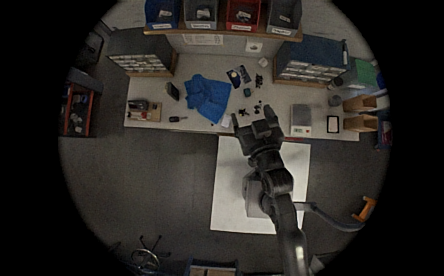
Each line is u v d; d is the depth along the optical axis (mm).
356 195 1670
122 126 1733
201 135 1725
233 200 815
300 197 815
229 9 491
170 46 791
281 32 472
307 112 829
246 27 465
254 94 860
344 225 434
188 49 844
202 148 1715
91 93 1575
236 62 874
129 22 606
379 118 1602
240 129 332
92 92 1589
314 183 1685
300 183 821
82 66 1795
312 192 1678
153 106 826
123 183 1686
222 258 1624
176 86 864
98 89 1683
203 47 819
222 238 1643
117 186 1683
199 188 1684
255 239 1641
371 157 1703
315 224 1649
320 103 857
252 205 643
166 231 1648
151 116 840
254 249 1632
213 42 767
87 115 1584
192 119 851
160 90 863
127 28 641
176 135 1725
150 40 635
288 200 260
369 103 751
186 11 448
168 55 779
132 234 1642
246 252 1630
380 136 1576
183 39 751
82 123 1578
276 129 319
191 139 1722
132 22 609
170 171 1697
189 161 1705
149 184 1686
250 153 317
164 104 857
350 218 1649
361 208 1656
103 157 1707
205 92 856
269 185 263
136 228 1648
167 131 1729
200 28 486
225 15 493
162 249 1630
